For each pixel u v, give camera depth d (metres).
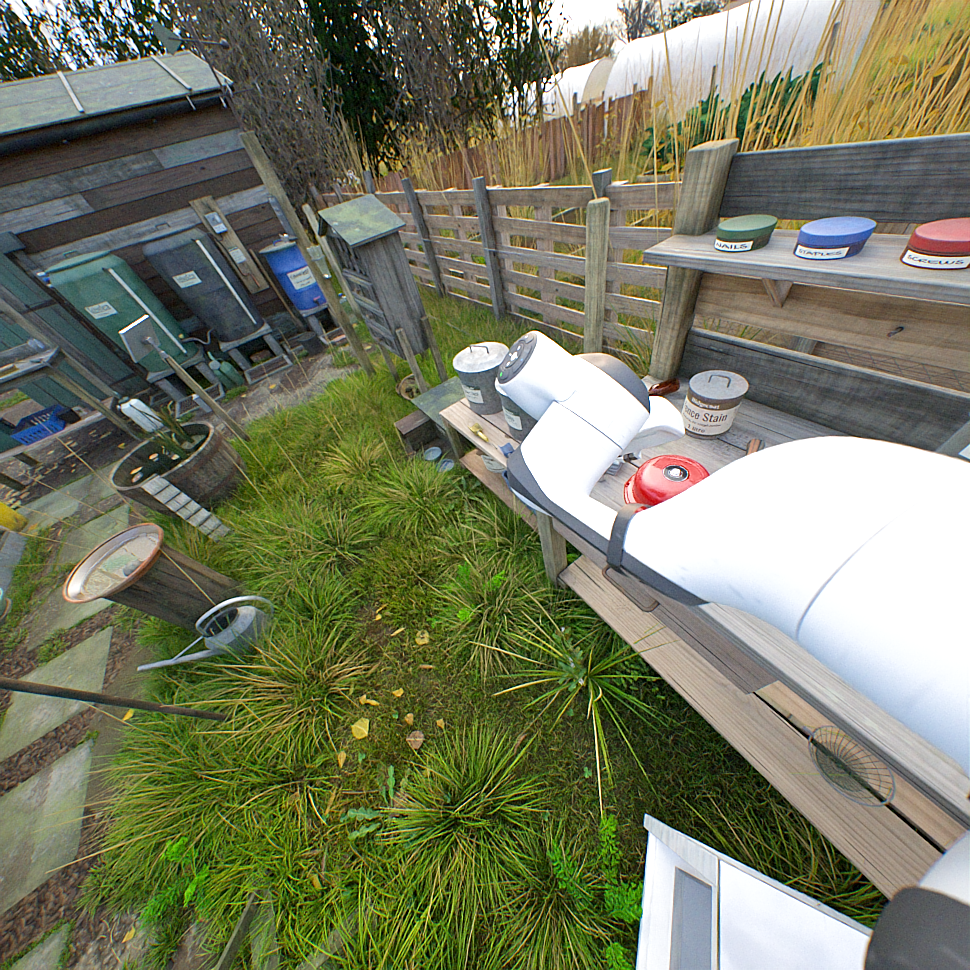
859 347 0.654
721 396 0.733
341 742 1.259
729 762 1.012
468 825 0.997
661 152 5.617
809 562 0.146
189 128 3.143
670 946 0.747
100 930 1.052
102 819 1.248
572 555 1.455
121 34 7.564
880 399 0.672
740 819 0.936
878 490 0.138
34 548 2.410
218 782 1.167
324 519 1.999
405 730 1.234
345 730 1.276
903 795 0.793
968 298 0.434
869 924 0.736
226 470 2.204
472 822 1.038
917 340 0.590
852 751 0.855
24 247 2.941
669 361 0.947
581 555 1.355
